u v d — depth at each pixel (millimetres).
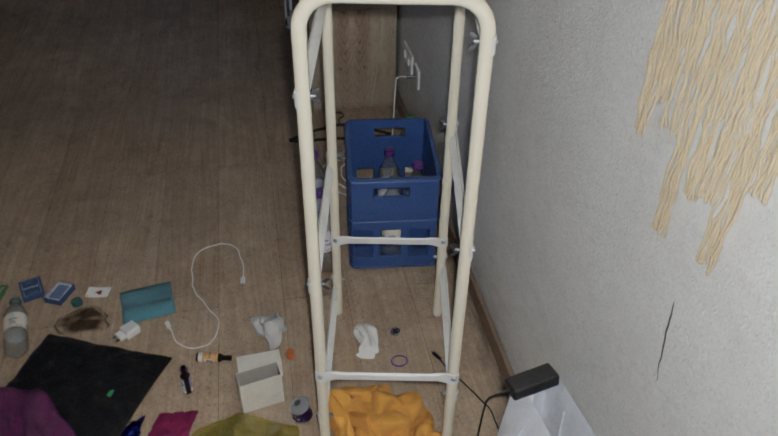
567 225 1475
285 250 2400
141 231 2469
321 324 1523
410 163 2508
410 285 2275
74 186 2669
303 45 1143
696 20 947
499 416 1888
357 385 1962
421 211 2206
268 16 3935
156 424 1850
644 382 1221
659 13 1063
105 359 1919
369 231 2359
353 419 1801
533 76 1578
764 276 892
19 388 1854
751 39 848
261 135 2968
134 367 1911
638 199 1178
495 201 1939
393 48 3018
